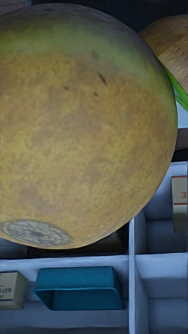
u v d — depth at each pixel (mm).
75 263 1532
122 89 166
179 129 1656
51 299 1712
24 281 1659
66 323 1829
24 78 160
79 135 159
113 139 164
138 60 176
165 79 192
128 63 171
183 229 1791
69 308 1701
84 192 167
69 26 169
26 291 1811
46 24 170
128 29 187
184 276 1582
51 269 1567
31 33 167
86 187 166
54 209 168
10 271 1620
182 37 192
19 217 174
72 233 182
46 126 158
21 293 1621
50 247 203
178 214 1688
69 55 163
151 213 1974
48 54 162
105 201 174
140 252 1672
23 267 1588
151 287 1695
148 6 220
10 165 162
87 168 163
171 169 1677
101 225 183
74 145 160
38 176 162
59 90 159
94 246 1833
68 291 1738
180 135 1686
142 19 226
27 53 163
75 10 179
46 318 1860
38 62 161
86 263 1527
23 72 161
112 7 221
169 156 196
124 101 166
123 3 219
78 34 167
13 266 1585
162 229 1996
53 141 159
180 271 1544
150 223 2028
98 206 173
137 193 184
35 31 168
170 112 190
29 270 1610
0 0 1230
